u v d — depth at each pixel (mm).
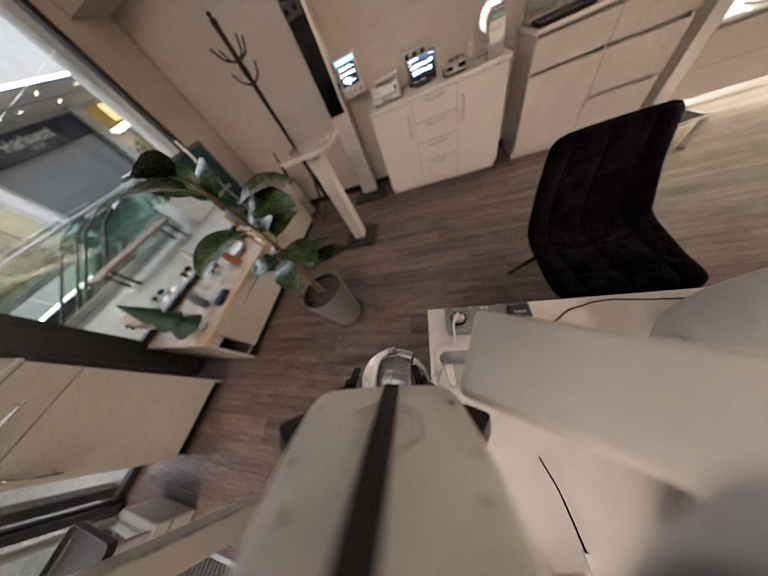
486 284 1367
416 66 1628
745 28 1275
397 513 56
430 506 58
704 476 68
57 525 1123
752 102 1470
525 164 1937
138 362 1509
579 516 307
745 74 1443
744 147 1299
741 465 67
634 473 313
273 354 1655
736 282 188
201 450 1385
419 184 2330
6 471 844
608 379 92
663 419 79
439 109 1680
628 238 800
